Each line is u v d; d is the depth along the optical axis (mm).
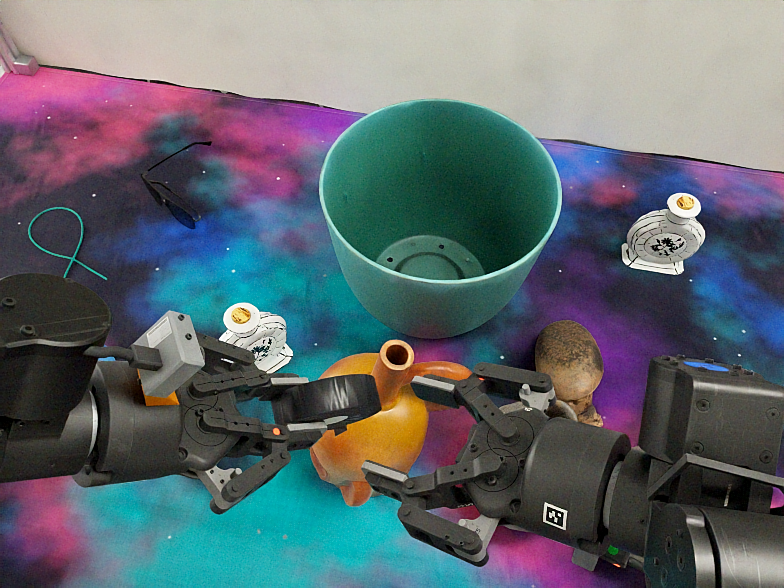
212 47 1160
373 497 838
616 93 1076
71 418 361
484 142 920
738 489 336
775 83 1007
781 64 979
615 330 972
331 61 1131
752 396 326
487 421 446
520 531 817
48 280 345
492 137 906
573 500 374
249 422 446
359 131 872
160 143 1166
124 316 976
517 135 873
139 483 844
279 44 1126
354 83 1159
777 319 985
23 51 1252
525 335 966
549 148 1170
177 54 1185
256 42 1127
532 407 450
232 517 822
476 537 395
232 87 1228
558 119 1143
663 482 339
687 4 926
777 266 1038
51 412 336
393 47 1081
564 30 996
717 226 1079
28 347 304
